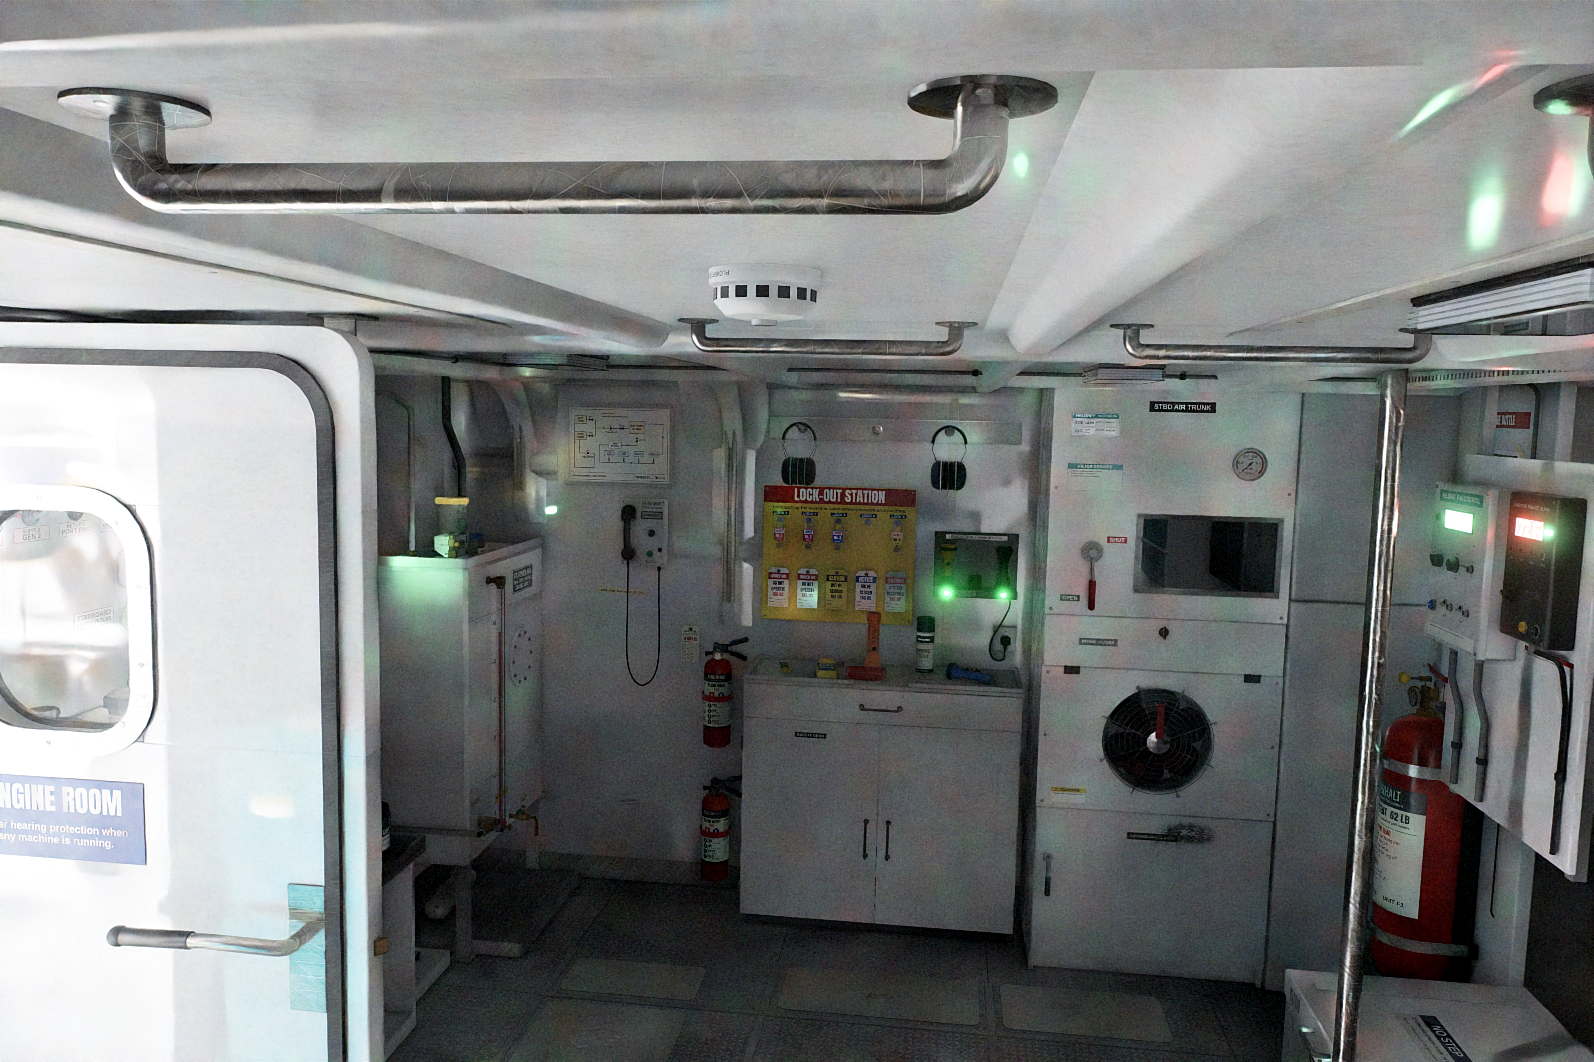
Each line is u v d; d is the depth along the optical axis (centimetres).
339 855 176.1
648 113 51.6
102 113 51.3
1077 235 80.4
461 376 374.4
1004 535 424.2
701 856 443.6
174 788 179.5
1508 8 25.0
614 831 456.0
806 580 433.3
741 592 439.2
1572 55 27.0
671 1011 357.9
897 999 368.3
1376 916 341.5
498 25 27.7
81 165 60.3
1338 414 359.1
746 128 54.0
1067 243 85.0
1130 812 380.1
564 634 450.8
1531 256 85.4
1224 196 51.3
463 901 386.7
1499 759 275.7
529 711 436.8
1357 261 93.8
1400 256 90.4
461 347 194.1
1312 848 372.8
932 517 428.1
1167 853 379.0
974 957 398.3
